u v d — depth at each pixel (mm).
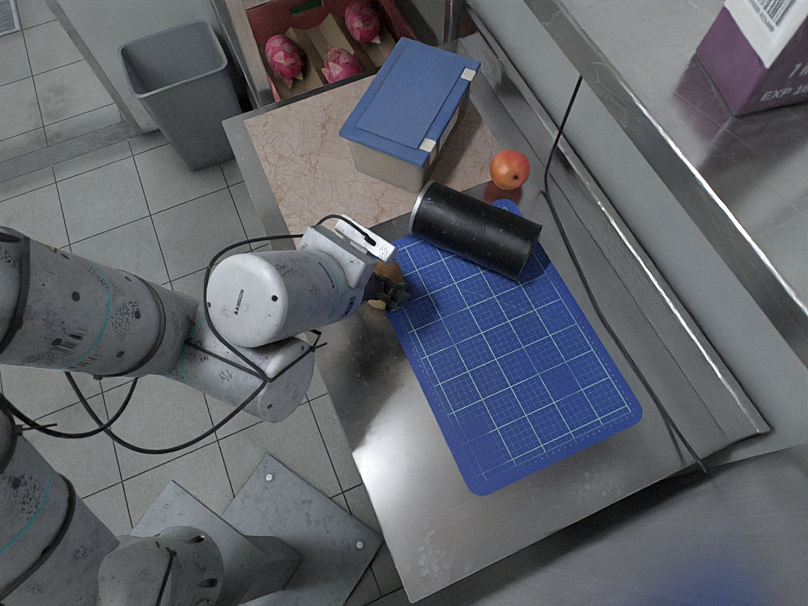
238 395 596
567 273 950
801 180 339
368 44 1472
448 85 968
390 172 986
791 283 312
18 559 398
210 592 860
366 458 835
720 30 355
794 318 315
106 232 2006
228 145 2052
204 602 840
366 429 852
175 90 1743
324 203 1018
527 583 615
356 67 1338
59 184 2097
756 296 336
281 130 1089
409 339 904
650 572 408
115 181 2095
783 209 332
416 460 832
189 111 1838
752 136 354
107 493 1642
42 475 413
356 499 1616
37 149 2167
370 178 1037
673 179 364
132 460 1678
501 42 1071
